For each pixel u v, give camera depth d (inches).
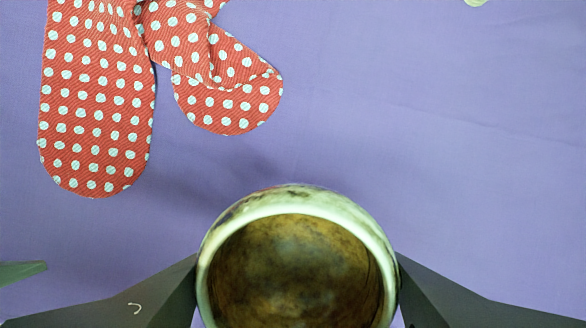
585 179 11.13
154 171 11.05
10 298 11.23
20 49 10.83
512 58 10.93
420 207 11.15
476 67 10.93
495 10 10.85
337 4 10.81
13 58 10.84
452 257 11.24
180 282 4.33
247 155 11.04
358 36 10.87
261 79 10.76
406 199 11.14
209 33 10.22
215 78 10.34
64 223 11.11
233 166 11.05
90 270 11.20
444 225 11.18
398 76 10.94
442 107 10.99
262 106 10.81
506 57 10.92
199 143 11.01
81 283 11.22
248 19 10.82
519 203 11.16
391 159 11.07
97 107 10.79
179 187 11.08
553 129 11.04
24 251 11.15
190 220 11.13
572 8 10.86
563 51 10.92
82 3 10.55
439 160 11.08
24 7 10.76
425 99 10.98
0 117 10.93
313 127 11.00
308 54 10.88
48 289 11.22
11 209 11.08
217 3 10.65
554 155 11.09
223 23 10.82
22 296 11.23
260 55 10.88
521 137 11.05
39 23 10.78
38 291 11.22
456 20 10.86
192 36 9.83
